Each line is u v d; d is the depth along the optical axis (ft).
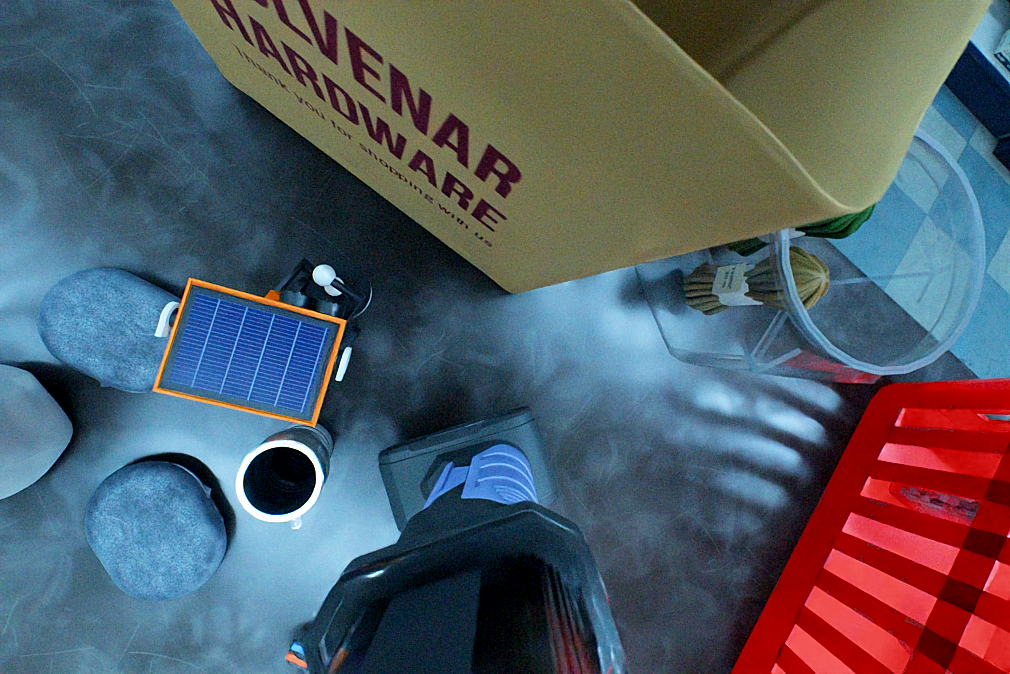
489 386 1.054
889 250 4.842
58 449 0.839
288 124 0.947
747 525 1.194
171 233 0.921
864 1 0.452
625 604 1.119
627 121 0.316
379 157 0.763
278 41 0.587
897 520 1.038
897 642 1.277
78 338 0.827
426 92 0.460
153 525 0.848
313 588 0.969
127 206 0.905
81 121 0.890
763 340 1.211
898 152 0.279
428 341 1.026
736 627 1.184
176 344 0.610
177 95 0.926
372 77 0.507
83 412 0.885
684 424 1.159
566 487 1.091
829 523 1.178
